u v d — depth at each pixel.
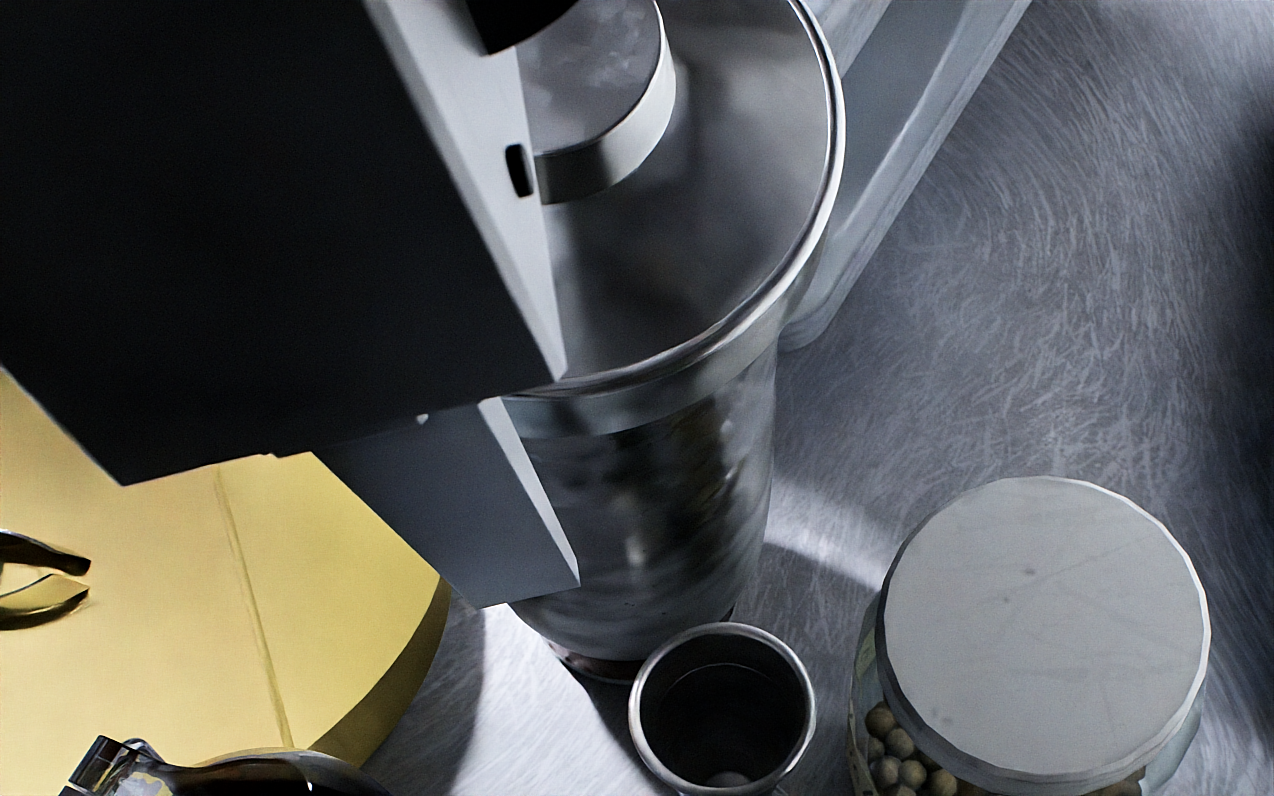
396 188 0.221
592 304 0.441
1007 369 0.710
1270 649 0.675
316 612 0.656
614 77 0.428
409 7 0.207
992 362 0.711
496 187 0.237
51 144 0.206
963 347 0.713
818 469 0.703
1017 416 0.704
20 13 0.189
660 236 0.441
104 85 0.199
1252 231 0.719
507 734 0.682
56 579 0.695
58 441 0.720
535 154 0.425
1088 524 0.549
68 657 0.697
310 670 0.650
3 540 0.704
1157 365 0.707
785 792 0.668
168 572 0.704
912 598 0.546
